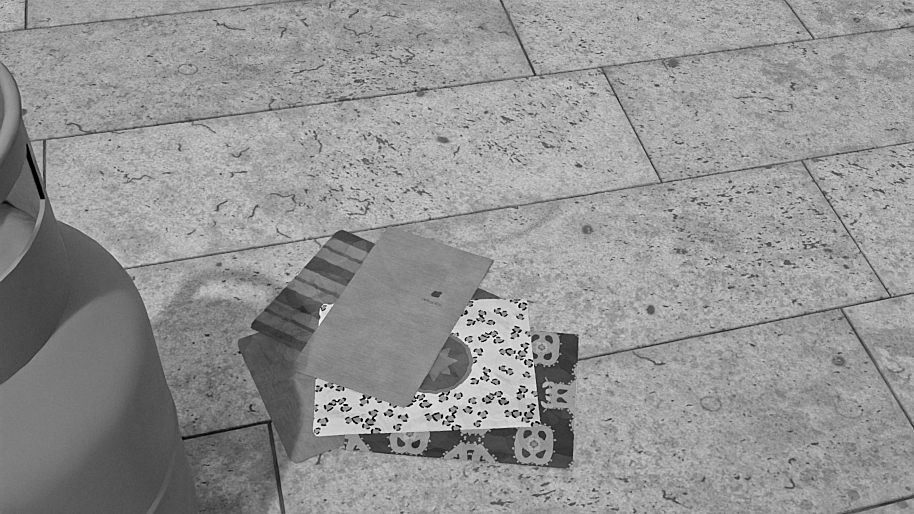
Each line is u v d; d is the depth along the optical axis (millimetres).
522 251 1457
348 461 1220
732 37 1823
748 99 1714
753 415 1304
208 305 1356
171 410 936
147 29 1720
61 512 790
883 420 1313
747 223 1525
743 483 1239
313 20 1768
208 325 1335
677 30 1825
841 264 1485
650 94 1704
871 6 1917
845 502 1232
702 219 1524
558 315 1387
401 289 1392
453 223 1483
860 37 1850
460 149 1585
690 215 1527
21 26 1702
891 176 1615
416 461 1227
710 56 1782
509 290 1409
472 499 1200
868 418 1313
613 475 1233
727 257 1478
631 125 1655
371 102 1641
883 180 1608
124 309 844
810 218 1541
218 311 1351
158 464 892
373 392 1278
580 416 1284
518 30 1792
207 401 1260
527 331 1360
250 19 1758
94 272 842
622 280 1435
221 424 1241
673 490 1226
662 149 1618
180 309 1348
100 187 1479
